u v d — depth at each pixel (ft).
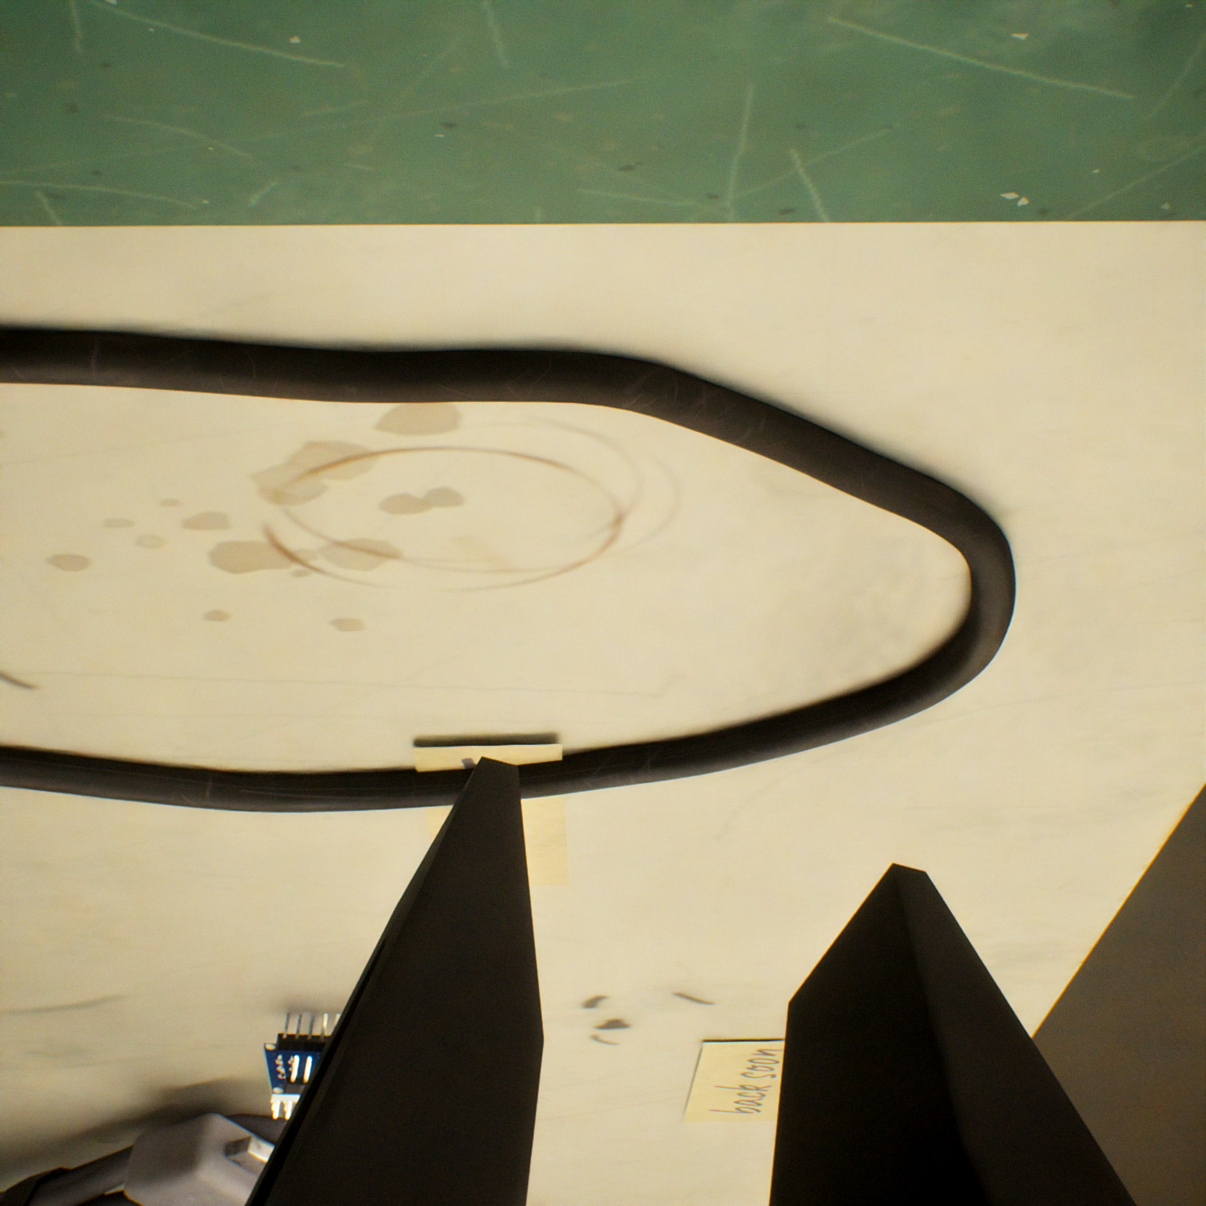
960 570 1.337
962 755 1.568
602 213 1.018
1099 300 1.103
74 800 1.601
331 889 1.762
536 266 1.069
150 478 1.227
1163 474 1.246
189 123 0.959
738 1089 2.251
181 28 0.909
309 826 1.652
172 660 1.416
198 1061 2.141
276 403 1.165
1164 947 6.871
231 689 1.453
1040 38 0.925
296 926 1.832
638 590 1.349
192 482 1.231
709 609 1.372
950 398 1.175
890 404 1.179
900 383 1.162
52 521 1.264
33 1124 2.315
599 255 1.062
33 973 1.916
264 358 1.110
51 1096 2.230
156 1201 2.195
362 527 1.277
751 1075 2.211
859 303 1.100
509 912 0.359
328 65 0.930
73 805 1.609
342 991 1.974
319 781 1.563
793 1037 0.415
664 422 1.189
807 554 1.316
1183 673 1.463
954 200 1.016
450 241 1.050
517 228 1.043
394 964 0.344
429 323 1.107
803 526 1.287
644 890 1.779
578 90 0.946
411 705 1.479
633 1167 2.517
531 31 0.915
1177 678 1.470
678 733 1.526
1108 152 0.989
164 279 1.071
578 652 1.418
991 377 1.159
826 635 1.406
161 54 0.922
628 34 0.917
